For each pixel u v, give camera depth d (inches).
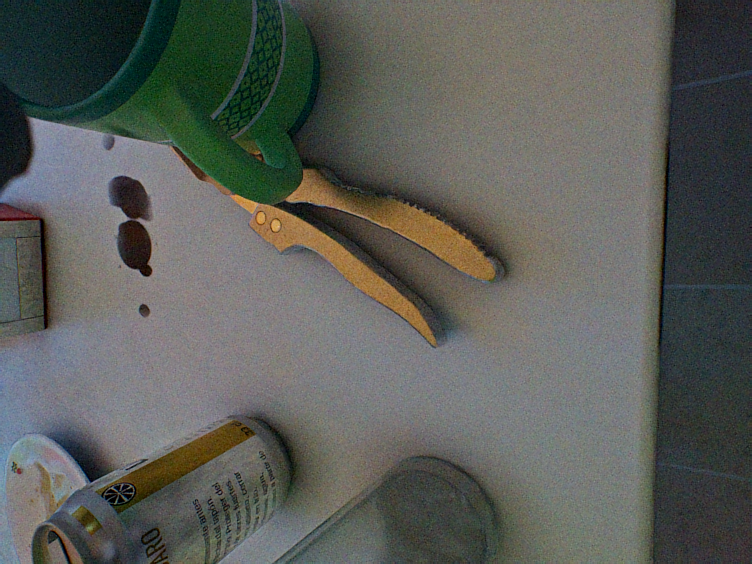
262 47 6.63
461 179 7.68
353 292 9.16
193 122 5.63
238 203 9.94
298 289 9.90
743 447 30.30
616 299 6.72
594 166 6.63
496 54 7.10
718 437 30.92
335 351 9.61
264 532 11.69
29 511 18.11
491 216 7.51
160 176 11.80
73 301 15.09
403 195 8.28
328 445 10.10
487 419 8.06
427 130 7.87
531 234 7.22
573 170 6.78
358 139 8.60
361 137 8.56
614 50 6.30
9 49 6.26
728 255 29.23
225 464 9.22
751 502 30.53
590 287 6.88
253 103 7.11
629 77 6.25
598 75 6.44
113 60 7.82
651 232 6.40
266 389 10.87
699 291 30.28
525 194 7.18
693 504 32.27
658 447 32.87
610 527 7.23
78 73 7.14
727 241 29.15
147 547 7.49
